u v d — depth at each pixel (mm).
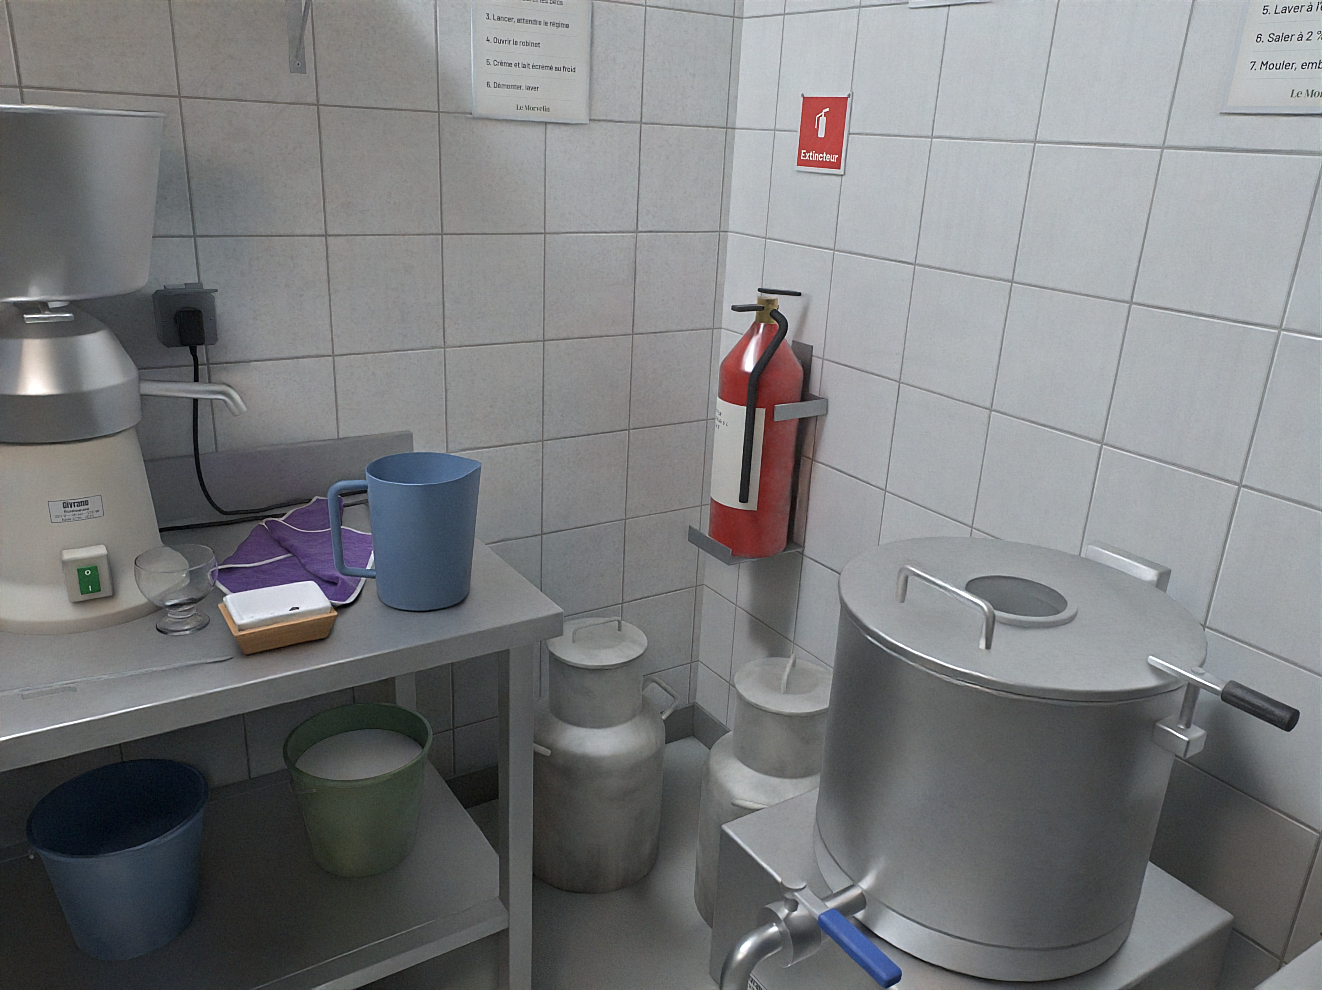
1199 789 1426
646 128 1951
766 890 1266
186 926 1517
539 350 1973
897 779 1086
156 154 1246
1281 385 1257
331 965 1468
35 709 1131
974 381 1648
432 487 1333
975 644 1050
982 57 1548
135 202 1217
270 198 1630
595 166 1918
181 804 1572
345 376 1784
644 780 1945
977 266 1611
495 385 1946
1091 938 1099
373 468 1407
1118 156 1390
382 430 1851
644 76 1916
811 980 1214
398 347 1819
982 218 1590
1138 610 1149
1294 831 1324
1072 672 1005
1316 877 1310
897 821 1098
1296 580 1276
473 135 1775
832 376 1926
